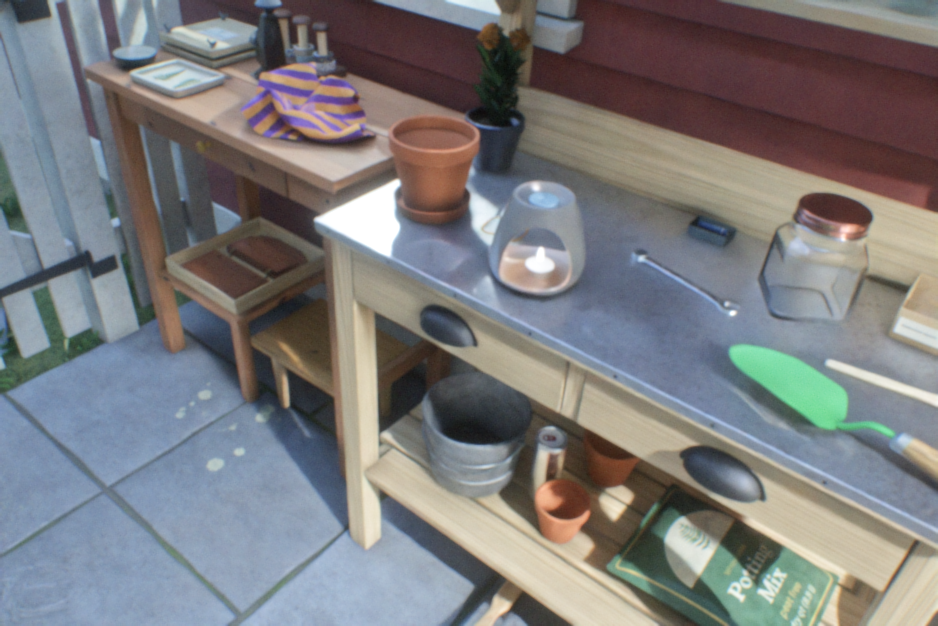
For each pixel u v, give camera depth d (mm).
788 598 1153
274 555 1529
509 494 1384
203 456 1732
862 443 792
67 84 1675
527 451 1472
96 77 1565
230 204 2223
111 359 1986
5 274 1737
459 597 1472
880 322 972
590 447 1357
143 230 1791
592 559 1279
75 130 1731
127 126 1650
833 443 790
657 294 999
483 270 1025
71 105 1701
